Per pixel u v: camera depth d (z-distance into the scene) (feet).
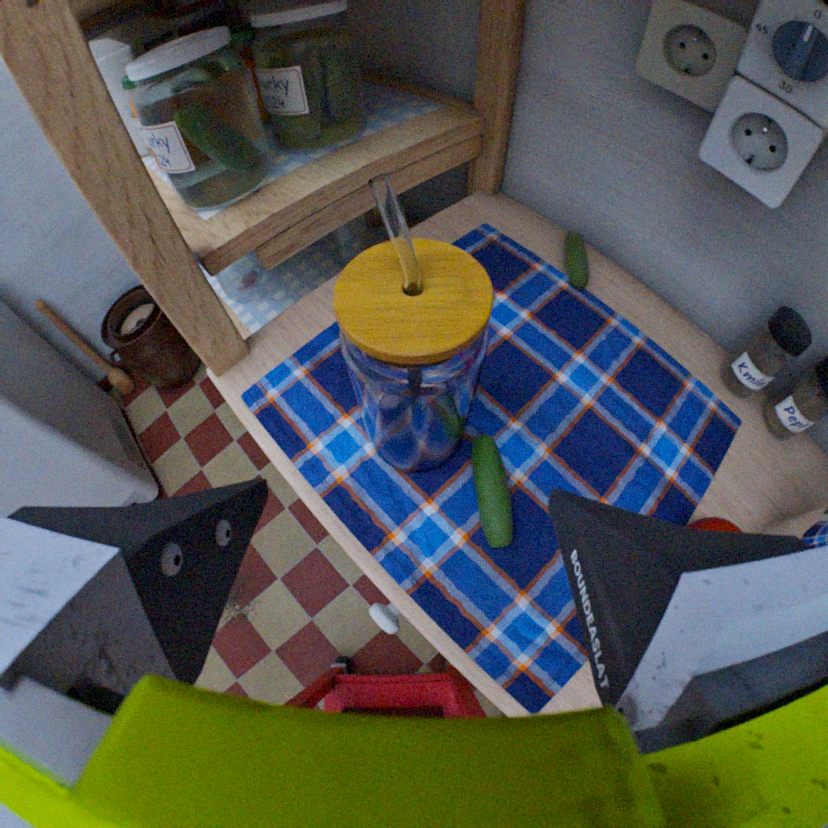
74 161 0.442
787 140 0.438
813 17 0.225
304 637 3.225
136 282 3.801
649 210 1.030
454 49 1.069
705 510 0.886
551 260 1.265
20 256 2.515
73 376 3.273
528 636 0.785
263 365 1.106
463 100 1.220
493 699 0.732
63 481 2.577
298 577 3.464
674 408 1.013
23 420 2.006
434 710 2.265
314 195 0.970
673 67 0.596
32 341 2.682
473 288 0.546
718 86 0.543
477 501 0.882
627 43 0.684
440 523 0.903
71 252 2.951
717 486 0.911
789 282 0.784
